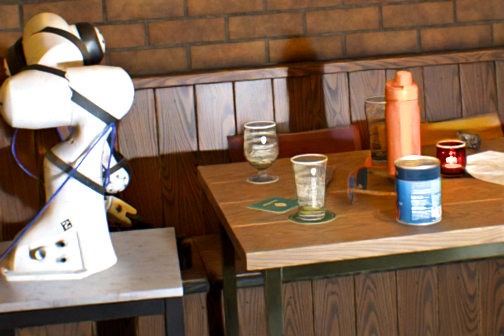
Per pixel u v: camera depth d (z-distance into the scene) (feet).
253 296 9.368
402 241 6.893
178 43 10.510
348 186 7.536
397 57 10.737
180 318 6.828
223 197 7.978
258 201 7.807
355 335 9.592
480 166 8.453
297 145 10.319
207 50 10.564
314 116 10.635
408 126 7.979
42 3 10.222
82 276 7.060
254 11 10.600
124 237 7.862
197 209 10.465
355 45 10.825
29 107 6.945
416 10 10.889
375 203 7.632
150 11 10.413
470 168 8.419
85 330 9.143
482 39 11.057
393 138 8.018
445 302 9.700
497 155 8.778
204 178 8.543
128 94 7.162
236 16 10.575
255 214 7.517
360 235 6.949
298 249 6.771
